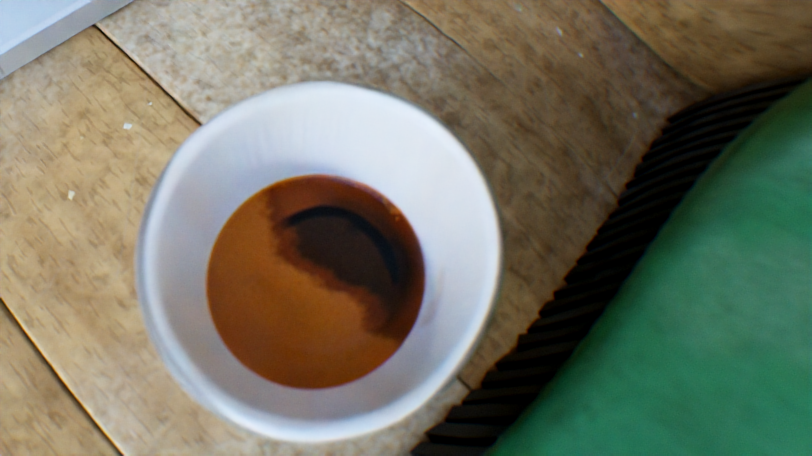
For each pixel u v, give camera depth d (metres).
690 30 0.142
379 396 0.106
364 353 0.127
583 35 0.176
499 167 0.165
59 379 0.168
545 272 0.145
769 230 0.081
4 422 0.164
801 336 0.074
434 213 0.129
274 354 0.132
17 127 0.211
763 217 0.082
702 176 0.096
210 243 0.146
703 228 0.084
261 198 0.150
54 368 0.170
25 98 0.216
